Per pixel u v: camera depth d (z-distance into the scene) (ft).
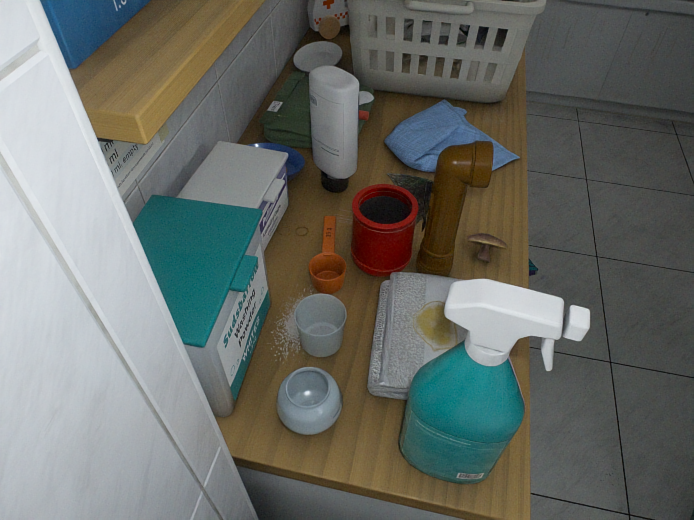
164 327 0.926
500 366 1.226
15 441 0.601
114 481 0.842
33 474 0.642
